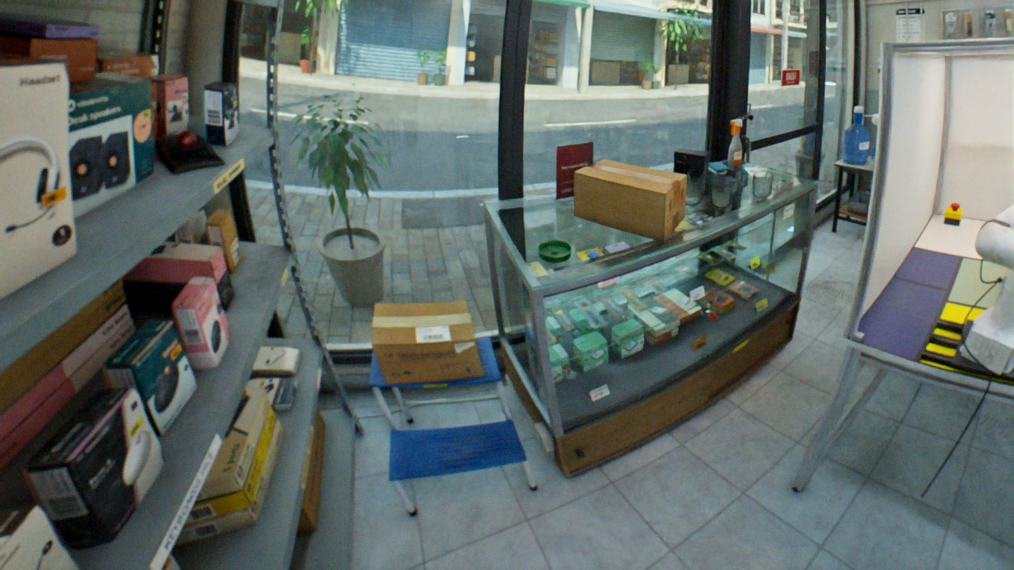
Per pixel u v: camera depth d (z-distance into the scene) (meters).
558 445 0.472
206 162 0.232
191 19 0.424
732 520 0.334
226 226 0.292
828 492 0.386
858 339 0.524
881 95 0.635
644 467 0.545
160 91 0.212
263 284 0.293
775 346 1.155
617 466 0.538
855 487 0.380
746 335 1.011
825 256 2.074
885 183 0.601
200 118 0.344
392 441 0.306
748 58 1.958
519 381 0.687
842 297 1.568
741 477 0.500
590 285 0.652
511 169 1.158
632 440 0.618
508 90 1.190
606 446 0.559
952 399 0.617
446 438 0.397
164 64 0.305
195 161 0.211
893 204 0.706
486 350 0.688
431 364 0.503
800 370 1.035
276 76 0.533
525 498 0.343
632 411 0.648
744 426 0.743
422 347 0.508
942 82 1.154
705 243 0.894
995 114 1.030
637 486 0.461
